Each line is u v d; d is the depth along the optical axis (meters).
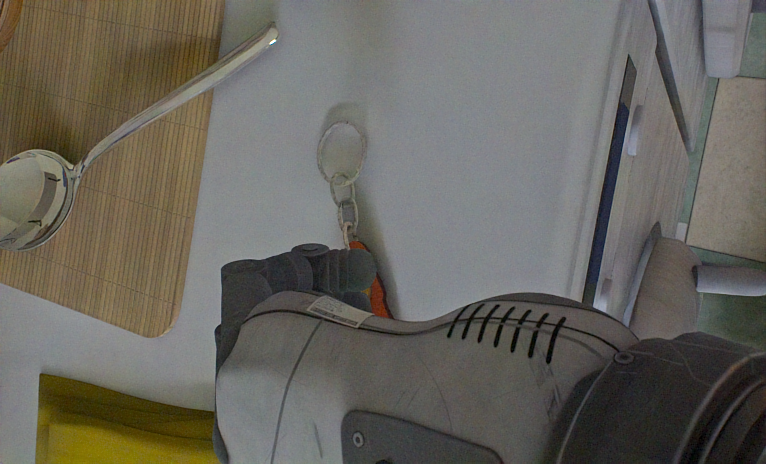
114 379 0.361
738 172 1.057
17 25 0.393
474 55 0.280
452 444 0.140
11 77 0.394
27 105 0.389
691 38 0.624
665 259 0.589
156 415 0.345
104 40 0.365
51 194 0.377
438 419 0.143
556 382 0.135
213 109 0.338
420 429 0.144
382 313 0.288
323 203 0.310
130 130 0.342
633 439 0.114
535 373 0.137
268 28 0.317
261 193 0.325
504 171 0.274
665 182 0.665
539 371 0.137
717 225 1.067
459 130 0.282
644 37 0.330
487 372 0.141
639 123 0.344
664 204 0.703
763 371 0.126
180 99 0.334
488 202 0.276
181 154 0.342
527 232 0.269
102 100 0.365
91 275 0.366
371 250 0.299
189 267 0.342
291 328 0.167
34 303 0.387
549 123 0.266
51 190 0.377
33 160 0.376
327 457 0.159
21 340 0.391
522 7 0.272
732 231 1.059
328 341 0.162
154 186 0.349
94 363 0.368
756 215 1.046
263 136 0.325
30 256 0.385
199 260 0.340
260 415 0.168
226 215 0.333
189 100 0.334
